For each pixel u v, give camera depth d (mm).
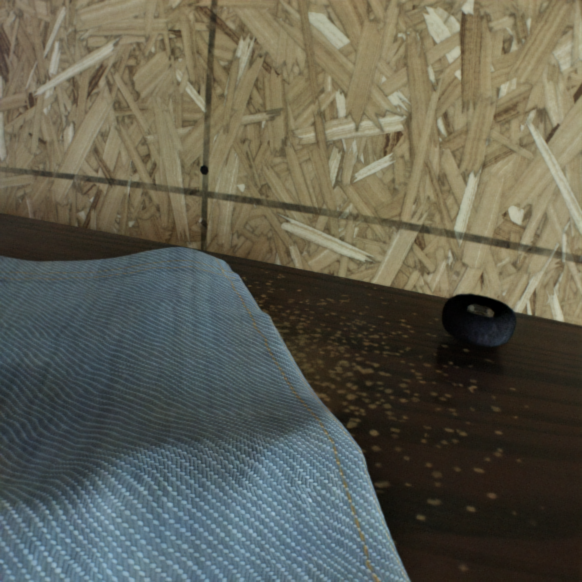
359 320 175
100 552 61
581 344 171
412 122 304
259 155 343
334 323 171
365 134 316
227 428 95
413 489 99
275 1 302
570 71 262
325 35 301
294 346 153
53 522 61
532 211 298
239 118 338
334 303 187
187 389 112
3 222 250
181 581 63
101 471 73
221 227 372
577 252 297
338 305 185
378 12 286
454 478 102
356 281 211
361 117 312
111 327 139
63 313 148
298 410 109
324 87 313
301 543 75
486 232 312
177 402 105
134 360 123
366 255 344
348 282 209
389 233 333
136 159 375
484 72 279
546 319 191
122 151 376
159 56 340
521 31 263
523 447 114
